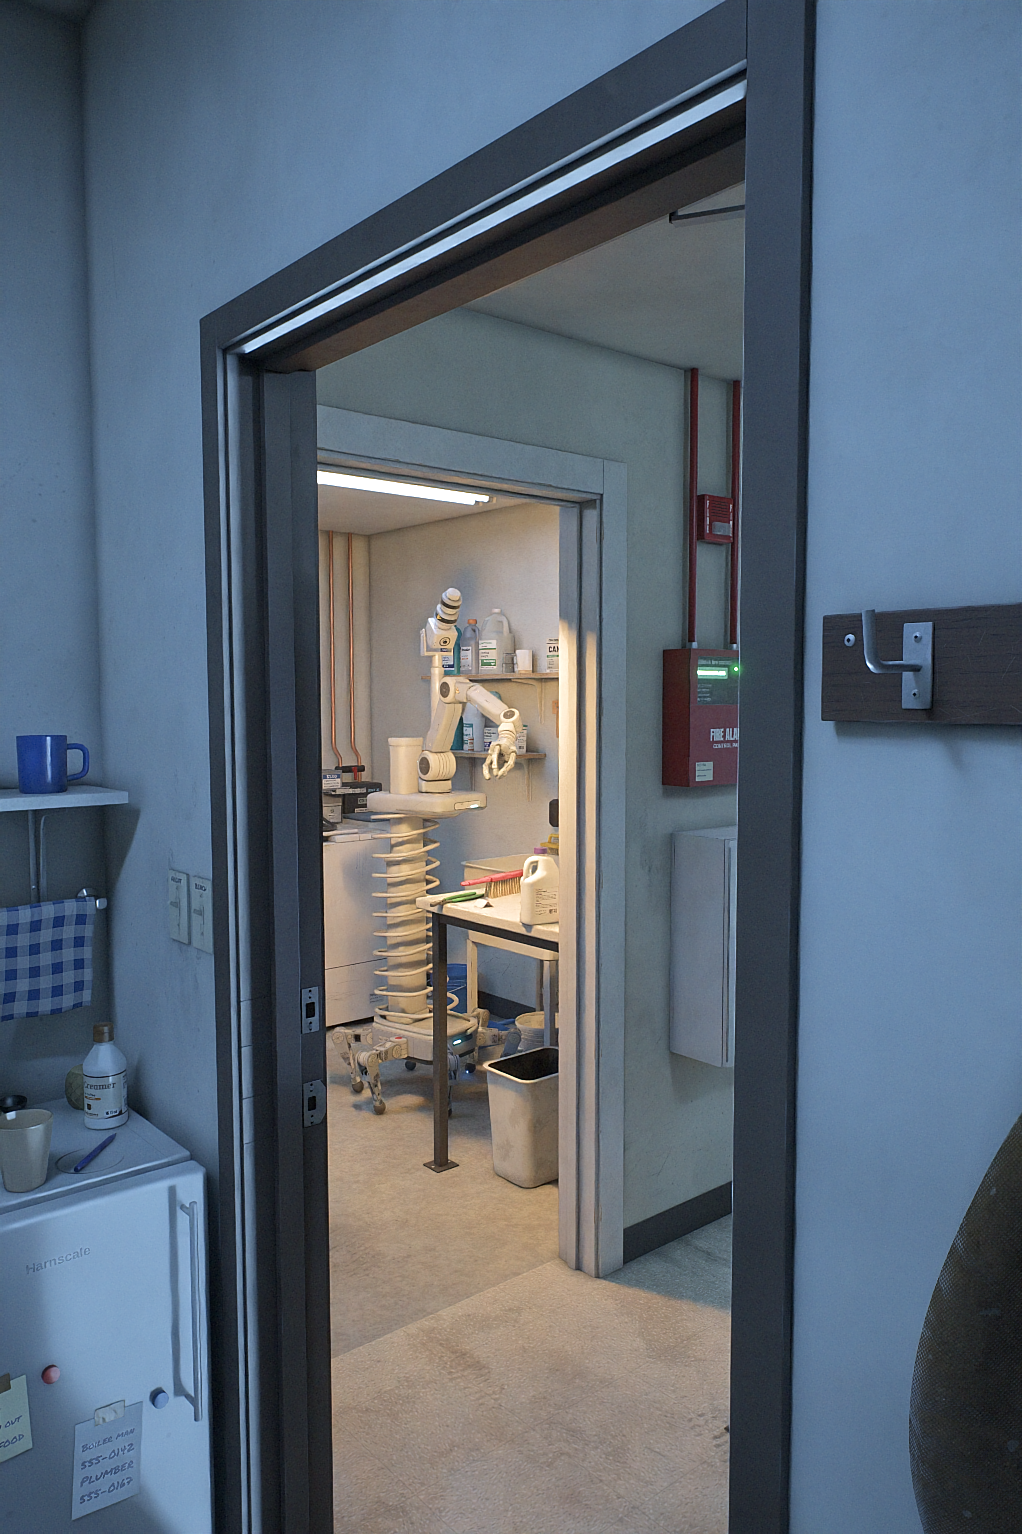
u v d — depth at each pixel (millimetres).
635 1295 2882
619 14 981
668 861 3071
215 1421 1799
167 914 1845
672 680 2987
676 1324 2749
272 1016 1686
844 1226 866
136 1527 1663
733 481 3112
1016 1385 733
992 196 737
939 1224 804
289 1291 1719
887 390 802
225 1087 1680
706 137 974
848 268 821
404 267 1267
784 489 860
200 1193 1700
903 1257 828
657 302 2481
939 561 778
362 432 2346
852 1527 874
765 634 880
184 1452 1707
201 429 1657
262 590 1640
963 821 775
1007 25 724
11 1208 1582
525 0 1073
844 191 821
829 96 826
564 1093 3023
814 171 839
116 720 1975
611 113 978
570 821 2933
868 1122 845
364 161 1295
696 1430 2352
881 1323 845
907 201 783
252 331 1511
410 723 5843
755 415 877
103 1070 1834
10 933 1880
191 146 1635
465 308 2515
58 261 1943
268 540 1626
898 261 791
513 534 5134
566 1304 2841
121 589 1927
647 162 1019
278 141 1443
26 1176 1608
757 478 879
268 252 1477
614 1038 2951
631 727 2946
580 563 2872
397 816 4205
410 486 4287
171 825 1814
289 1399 1730
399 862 4266
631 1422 2379
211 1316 1791
